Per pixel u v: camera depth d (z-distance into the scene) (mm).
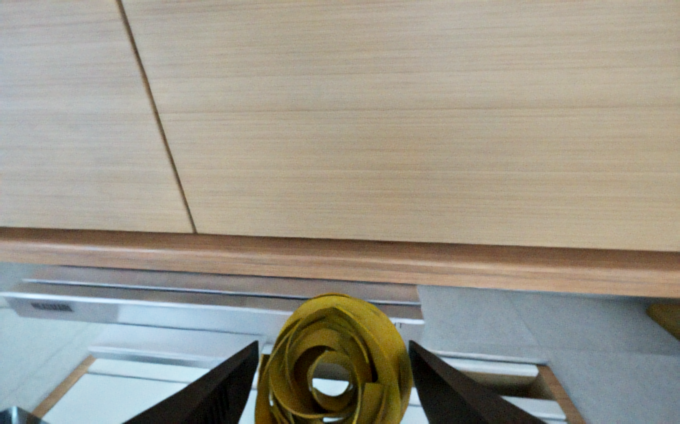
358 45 142
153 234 237
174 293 222
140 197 205
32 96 175
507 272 190
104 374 328
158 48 153
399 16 134
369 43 141
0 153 199
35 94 174
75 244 226
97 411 286
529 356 327
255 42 146
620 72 136
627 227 176
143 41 152
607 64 135
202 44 150
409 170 172
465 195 177
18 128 187
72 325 385
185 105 167
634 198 166
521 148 159
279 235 209
